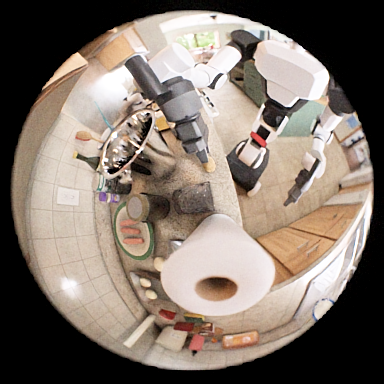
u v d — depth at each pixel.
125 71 0.406
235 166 1.002
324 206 0.563
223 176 0.308
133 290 0.321
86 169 0.305
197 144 0.186
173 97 0.119
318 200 0.737
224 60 0.130
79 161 0.261
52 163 0.112
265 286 0.052
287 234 0.633
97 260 0.245
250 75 0.703
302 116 0.508
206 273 0.071
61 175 0.165
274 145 1.075
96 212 0.330
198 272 0.073
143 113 0.194
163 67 0.070
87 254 0.210
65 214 0.169
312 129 0.187
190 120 0.167
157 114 0.458
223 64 0.146
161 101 0.127
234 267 0.066
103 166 0.192
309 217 0.644
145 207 0.217
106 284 0.211
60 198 0.154
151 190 0.365
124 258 0.359
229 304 0.056
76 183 0.246
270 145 1.093
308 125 0.605
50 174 0.108
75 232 0.195
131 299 0.265
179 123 0.176
